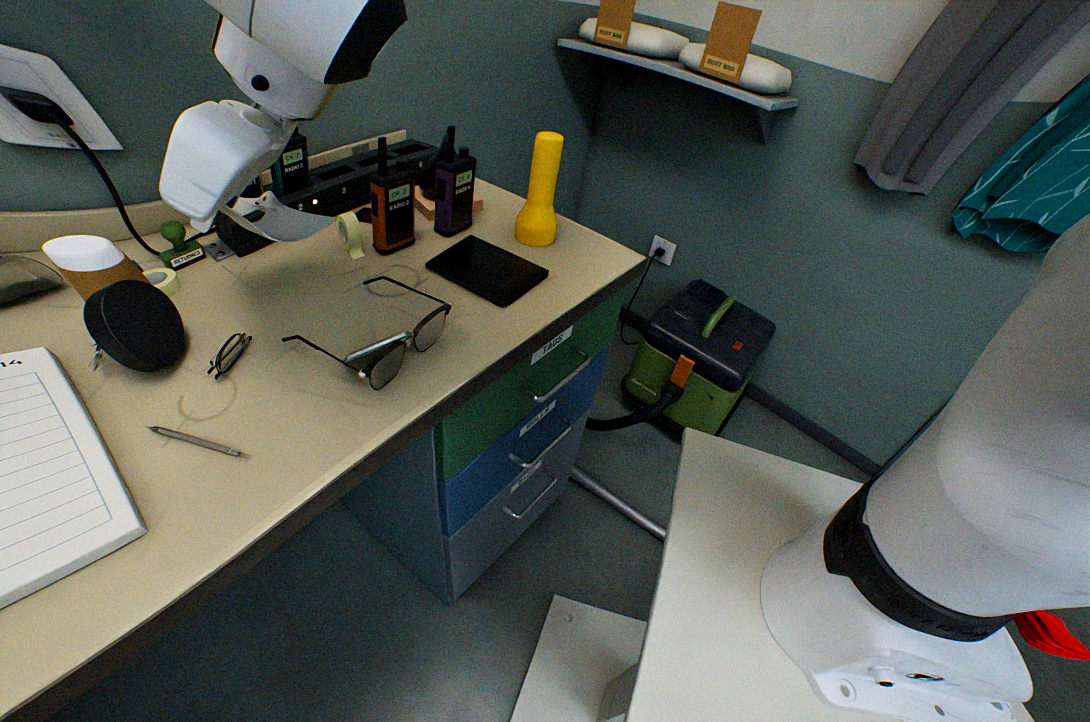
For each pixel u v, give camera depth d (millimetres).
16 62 489
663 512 1308
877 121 950
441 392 491
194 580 308
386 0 242
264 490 375
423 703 864
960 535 229
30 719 269
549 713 881
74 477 335
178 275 561
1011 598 231
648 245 1648
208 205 310
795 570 364
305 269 606
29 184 533
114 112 546
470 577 971
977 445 230
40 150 526
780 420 1637
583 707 899
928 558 247
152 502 343
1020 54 781
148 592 297
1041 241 920
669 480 1388
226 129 301
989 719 333
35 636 278
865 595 287
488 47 973
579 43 1075
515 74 1097
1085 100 802
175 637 855
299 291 571
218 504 355
